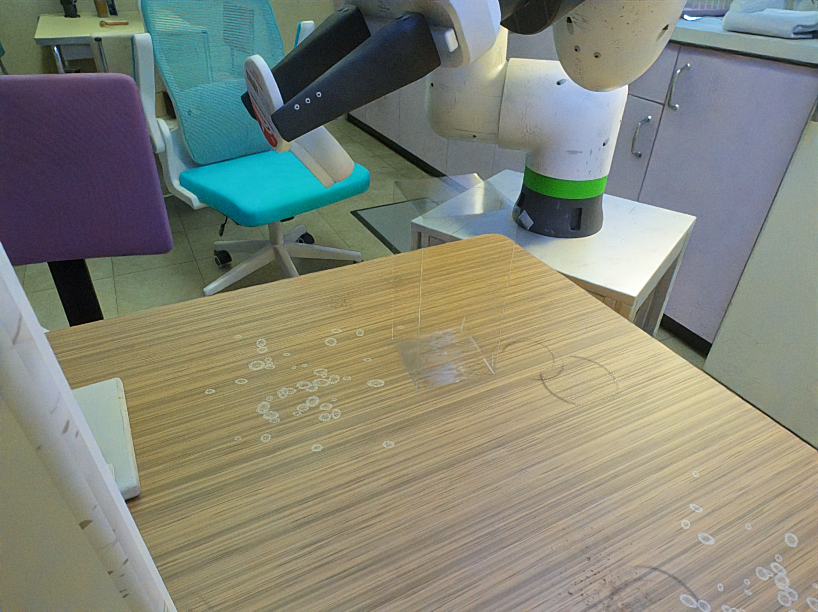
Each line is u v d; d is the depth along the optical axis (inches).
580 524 14.97
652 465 16.74
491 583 13.53
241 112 75.08
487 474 16.34
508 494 15.75
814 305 50.45
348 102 11.19
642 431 17.92
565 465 16.68
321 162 12.23
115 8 113.59
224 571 13.66
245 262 75.13
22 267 83.41
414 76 11.27
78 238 37.26
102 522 5.20
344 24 12.91
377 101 131.24
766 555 14.31
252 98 12.26
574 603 13.16
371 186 114.28
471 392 19.34
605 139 31.95
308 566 13.81
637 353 21.40
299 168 68.88
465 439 17.49
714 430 18.02
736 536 14.76
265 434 17.50
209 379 19.65
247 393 19.08
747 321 56.76
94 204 36.34
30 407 4.10
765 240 53.06
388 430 17.75
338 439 17.38
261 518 14.94
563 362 20.85
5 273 3.78
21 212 35.56
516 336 22.19
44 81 32.73
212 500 15.39
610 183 72.28
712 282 62.27
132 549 5.82
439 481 16.09
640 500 15.67
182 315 22.99
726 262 60.14
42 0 115.05
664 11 16.23
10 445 4.18
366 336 22.00
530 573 13.77
